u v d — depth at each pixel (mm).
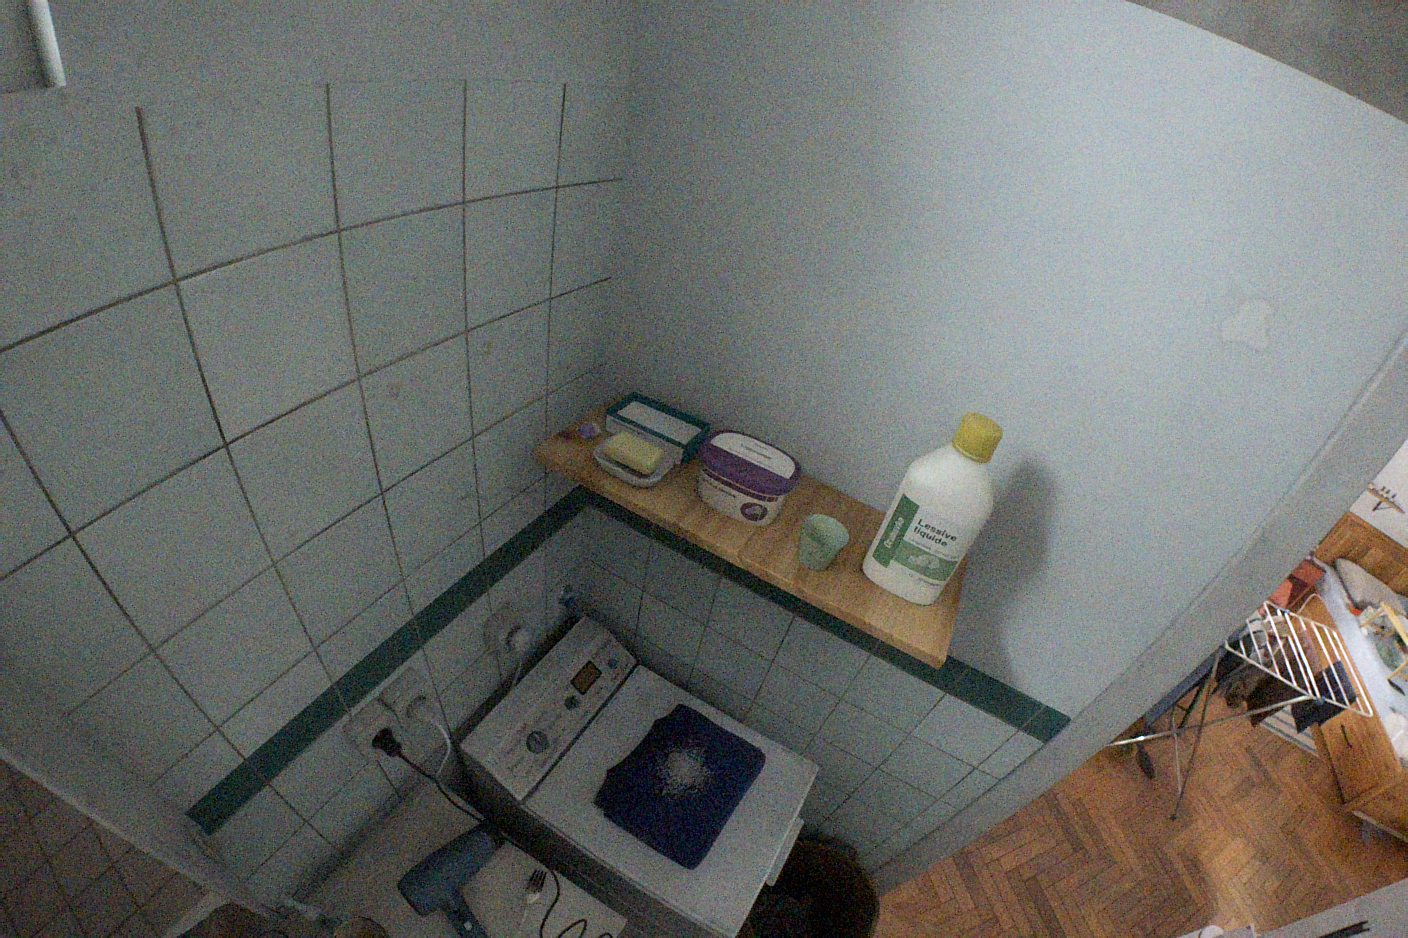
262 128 315
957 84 470
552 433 885
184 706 455
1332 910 745
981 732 895
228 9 249
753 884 897
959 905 1636
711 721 1107
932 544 606
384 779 852
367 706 735
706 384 842
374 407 552
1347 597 2560
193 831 440
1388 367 342
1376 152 279
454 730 1008
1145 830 1868
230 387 395
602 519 1115
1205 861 1744
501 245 602
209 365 370
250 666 524
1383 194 290
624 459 741
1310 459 439
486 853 858
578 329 817
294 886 716
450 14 394
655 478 731
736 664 1137
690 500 747
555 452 781
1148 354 505
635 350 875
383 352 530
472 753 954
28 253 217
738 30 543
